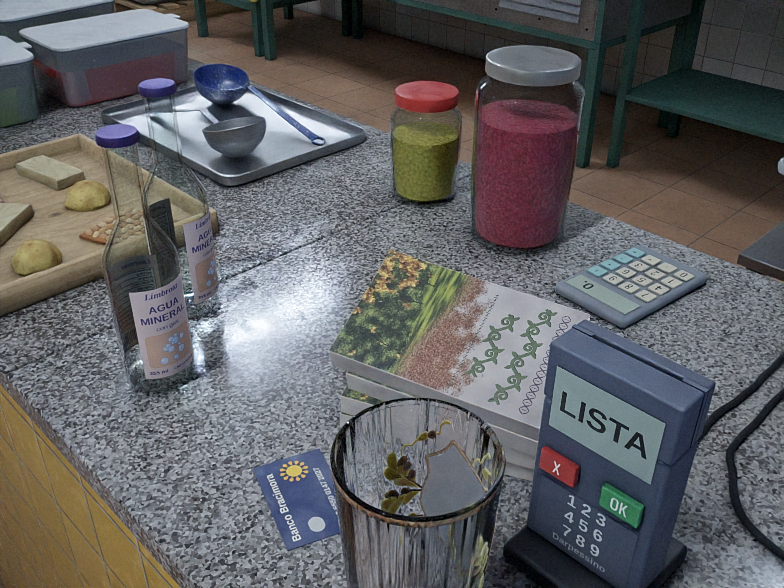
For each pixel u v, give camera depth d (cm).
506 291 62.6
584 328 47.6
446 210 99.0
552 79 79.5
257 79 442.6
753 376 71.3
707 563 53.9
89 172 106.1
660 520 46.2
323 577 52.7
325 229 94.5
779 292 83.4
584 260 88.7
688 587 52.3
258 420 65.8
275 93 136.7
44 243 84.2
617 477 46.5
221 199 101.2
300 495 58.8
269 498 58.5
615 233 94.2
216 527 56.2
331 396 68.5
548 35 328.6
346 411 63.7
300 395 68.6
